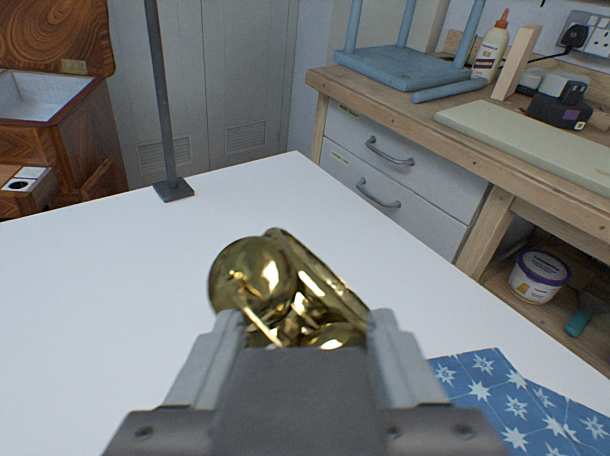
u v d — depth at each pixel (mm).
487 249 847
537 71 1031
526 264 942
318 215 746
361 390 77
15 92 1075
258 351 91
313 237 693
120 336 496
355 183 1094
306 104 2042
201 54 1691
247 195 774
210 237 663
